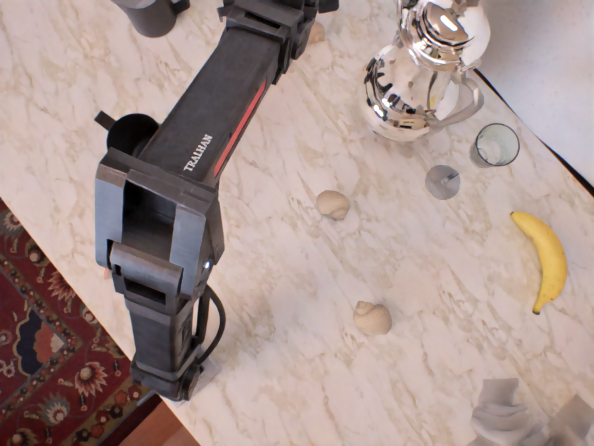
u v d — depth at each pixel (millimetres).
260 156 746
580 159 716
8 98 758
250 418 699
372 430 697
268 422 698
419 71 538
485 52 718
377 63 626
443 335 714
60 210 736
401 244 730
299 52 484
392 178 743
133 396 1391
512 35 648
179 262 352
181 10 754
